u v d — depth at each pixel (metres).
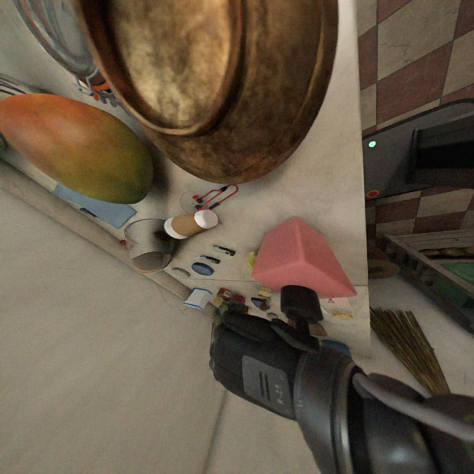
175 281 0.604
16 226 0.324
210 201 0.228
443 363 0.519
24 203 0.343
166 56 0.051
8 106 0.102
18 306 0.296
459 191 0.671
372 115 0.582
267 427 0.532
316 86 0.064
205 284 0.544
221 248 0.308
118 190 0.168
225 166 0.092
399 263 0.920
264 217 0.219
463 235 0.727
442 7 0.400
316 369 0.081
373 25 0.448
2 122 0.106
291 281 0.116
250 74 0.051
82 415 0.321
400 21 0.431
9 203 0.325
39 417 0.279
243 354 0.110
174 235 0.235
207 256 0.369
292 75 0.055
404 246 0.785
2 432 0.248
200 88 0.055
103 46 0.053
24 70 0.167
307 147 0.139
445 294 0.673
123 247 0.477
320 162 0.145
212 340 0.147
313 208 0.183
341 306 0.348
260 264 0.149
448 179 0.404
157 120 0.070
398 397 0.057
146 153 0.165
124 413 0.376
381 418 0.057
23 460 0.255
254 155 0.084
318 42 0.053
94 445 0.322
